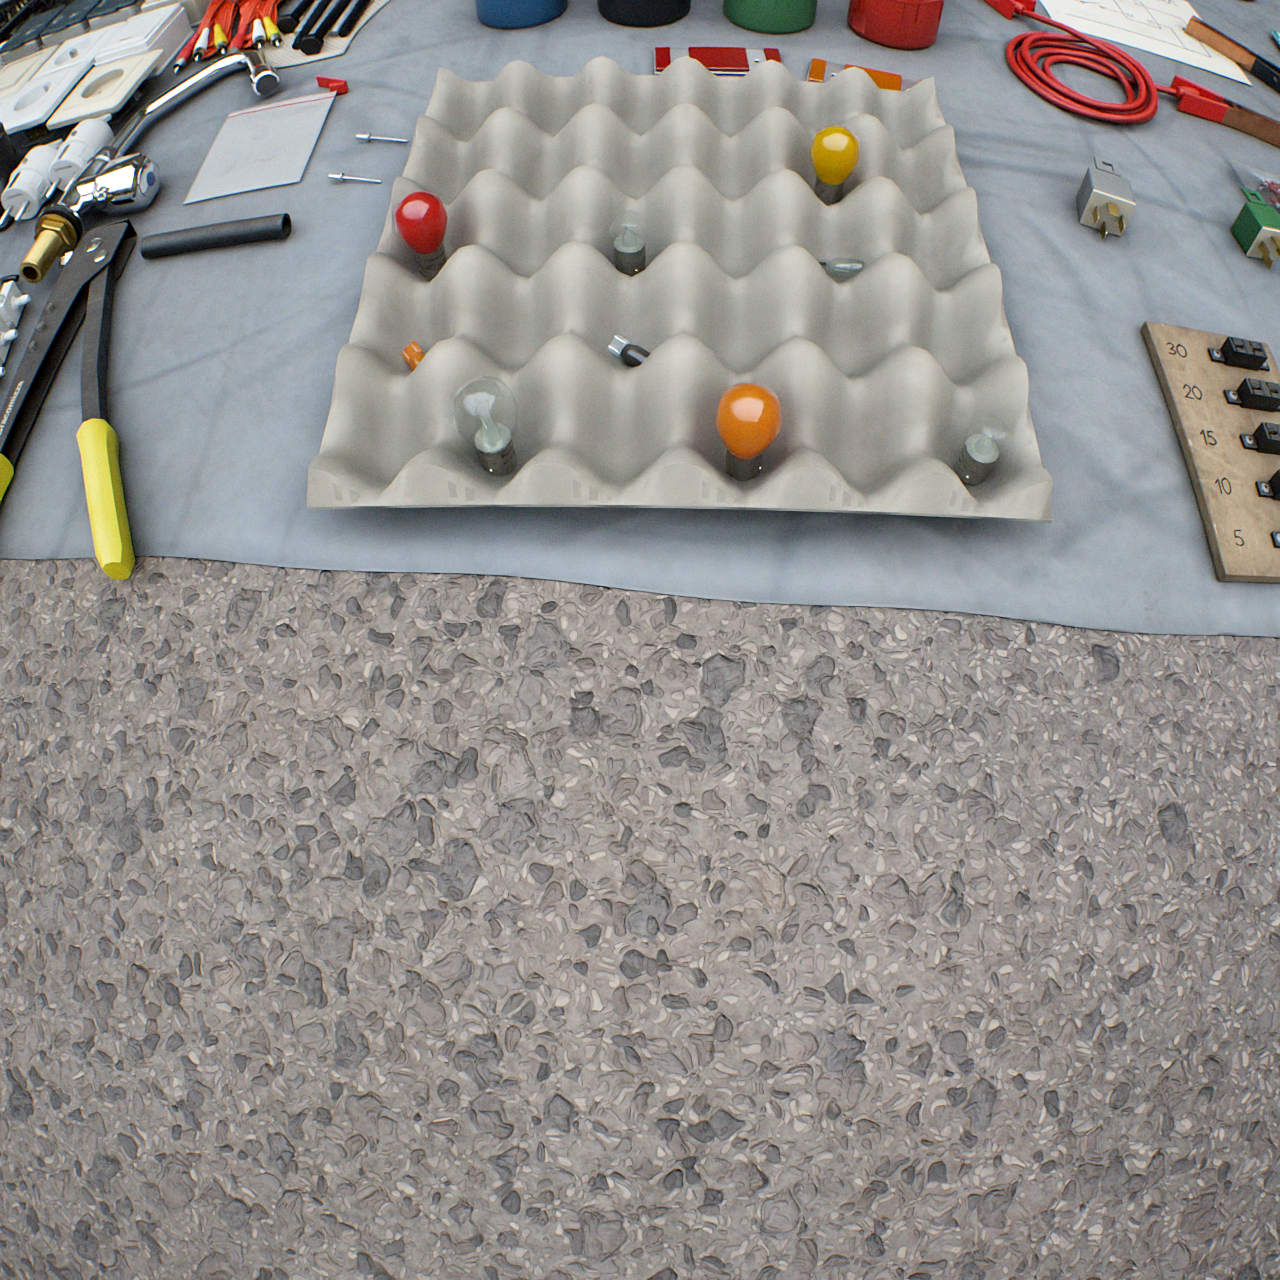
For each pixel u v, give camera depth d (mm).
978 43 536
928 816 328
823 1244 265
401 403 374
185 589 362
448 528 371
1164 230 459
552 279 382
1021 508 342
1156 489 384
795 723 342
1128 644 355
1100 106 495
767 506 345
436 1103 285
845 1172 276
